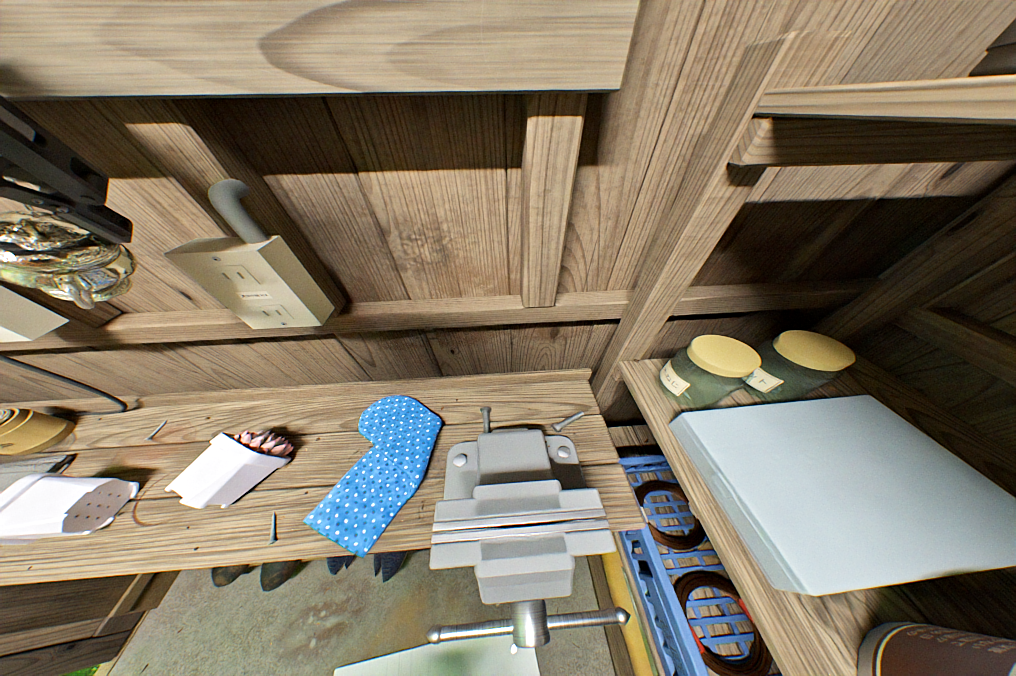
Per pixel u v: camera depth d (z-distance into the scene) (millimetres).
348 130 255
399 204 312
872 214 366
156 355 492
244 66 178
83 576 301
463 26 172
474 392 484
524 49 181
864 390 393
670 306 349
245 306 296
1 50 166
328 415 451
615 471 377
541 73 191
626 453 650
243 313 304
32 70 173
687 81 245
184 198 291
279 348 500
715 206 245
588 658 715
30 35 162
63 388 552
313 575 848
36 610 597
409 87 192
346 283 395
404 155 274
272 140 257
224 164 239
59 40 165
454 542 231
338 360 542
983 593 230
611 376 488
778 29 223
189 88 185
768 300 433
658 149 286
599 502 252
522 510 247
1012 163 325
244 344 485
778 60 172
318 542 319
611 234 362
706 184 234
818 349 322
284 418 448
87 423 445
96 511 326
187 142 220
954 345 367
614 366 462
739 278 442
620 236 365
